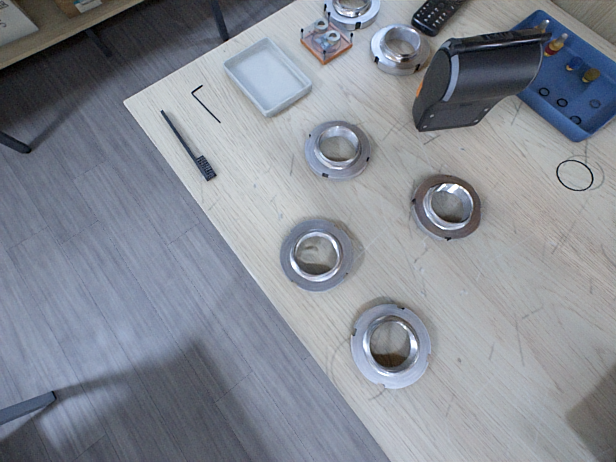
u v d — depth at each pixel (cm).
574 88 42.7
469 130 40.9
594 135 40.9
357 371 32.2
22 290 120.9
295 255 33.9
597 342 33.4
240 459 105.5
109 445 106.4
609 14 44.5
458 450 30.3
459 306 34.3
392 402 31.4
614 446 30.7
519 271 35.5
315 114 41.3
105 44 156.4
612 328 33.9
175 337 116.5
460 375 32.2
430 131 40.8
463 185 37.3
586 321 34.0
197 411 109.4
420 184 37.2
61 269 123.4
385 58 42.7
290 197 37.8
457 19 46.5
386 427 30.7
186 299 120.6
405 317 32.7
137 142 140.6
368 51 44.6
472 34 45.7
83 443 106.5
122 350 114.9
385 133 40.6
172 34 159.2
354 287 34.7
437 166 39.3
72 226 128.6
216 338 116.6
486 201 38.0
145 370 113.1
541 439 30.7
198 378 112.5
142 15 162.3
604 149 40.3
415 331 32.3
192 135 40.1
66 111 144.7
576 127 38.9
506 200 38.1
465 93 30.9
